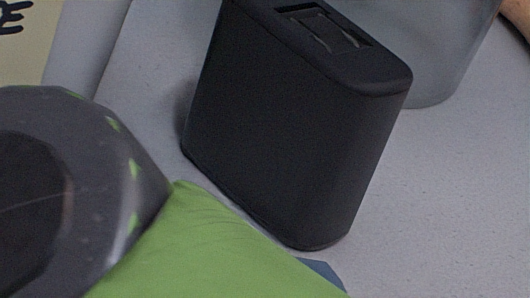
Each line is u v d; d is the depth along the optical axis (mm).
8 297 69
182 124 396
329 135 334
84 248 69
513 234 411
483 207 419
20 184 72
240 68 350
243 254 69
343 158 338
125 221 70
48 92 75
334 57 330
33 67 323
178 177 370
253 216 363
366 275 362
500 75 515
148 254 67
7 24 306
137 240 70
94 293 65
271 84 342
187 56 434
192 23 456
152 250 67
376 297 355
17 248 70
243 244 70
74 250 69
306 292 67
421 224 396
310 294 67
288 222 354
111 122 73
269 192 355
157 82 412
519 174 448
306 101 335
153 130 387
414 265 375
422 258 380
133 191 71
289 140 344
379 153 351
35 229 70
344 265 362
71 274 69
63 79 334
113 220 70
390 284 363
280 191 352
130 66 415
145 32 438
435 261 381
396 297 358
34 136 74
